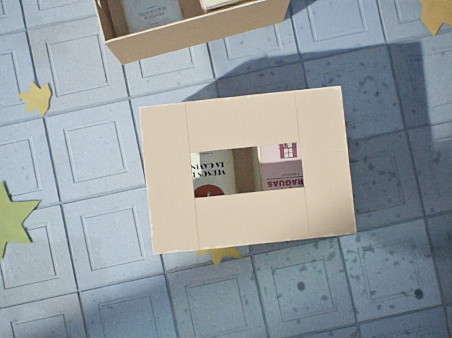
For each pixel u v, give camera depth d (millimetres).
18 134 1405
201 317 1392
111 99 1407
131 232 1398
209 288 1394
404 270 1395
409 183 1401
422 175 1401
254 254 1398
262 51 1412
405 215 1399
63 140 1405
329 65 1409
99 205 1400
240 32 1399
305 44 1411
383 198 1400
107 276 1395
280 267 1397
